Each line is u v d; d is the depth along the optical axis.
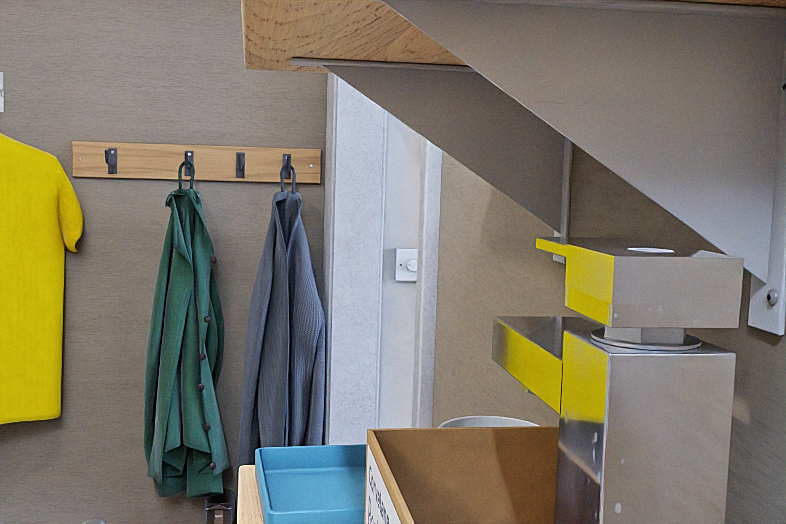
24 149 2.240
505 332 0.431
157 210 2.394
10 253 2.237
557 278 0.649
